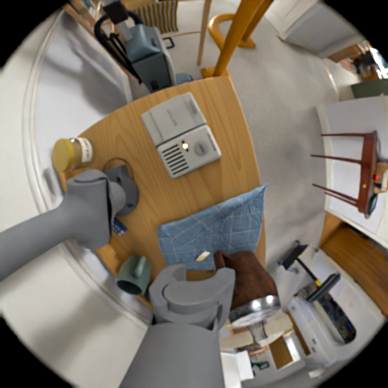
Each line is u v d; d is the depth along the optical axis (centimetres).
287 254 141.9
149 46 23.7
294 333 151.2
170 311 8.3
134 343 18.0
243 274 23.1
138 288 26.3
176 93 21.1
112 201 18.9
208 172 26.0
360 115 36.5
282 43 61.9
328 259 118.7
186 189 26.7
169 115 19.3
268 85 84.2
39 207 12.9
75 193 12.1
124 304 25.3
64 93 19.2
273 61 74.1
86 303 15.3
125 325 20.9
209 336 5.7
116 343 13.5
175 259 31.8
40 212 13.1
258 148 101.9
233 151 25.0
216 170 25.9
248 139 24.4
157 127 20.1
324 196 120.4
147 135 23.3
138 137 23.2
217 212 26.6
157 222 28.5
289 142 100.7
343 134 65.4
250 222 29.7
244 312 15.6
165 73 41.8
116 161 24.3
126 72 62.6
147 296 30.0
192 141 20.8
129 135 23.0
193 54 74.0
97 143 22.7
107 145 23.1
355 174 66.2
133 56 24.9
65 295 11.6
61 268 14.3
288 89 84.2
